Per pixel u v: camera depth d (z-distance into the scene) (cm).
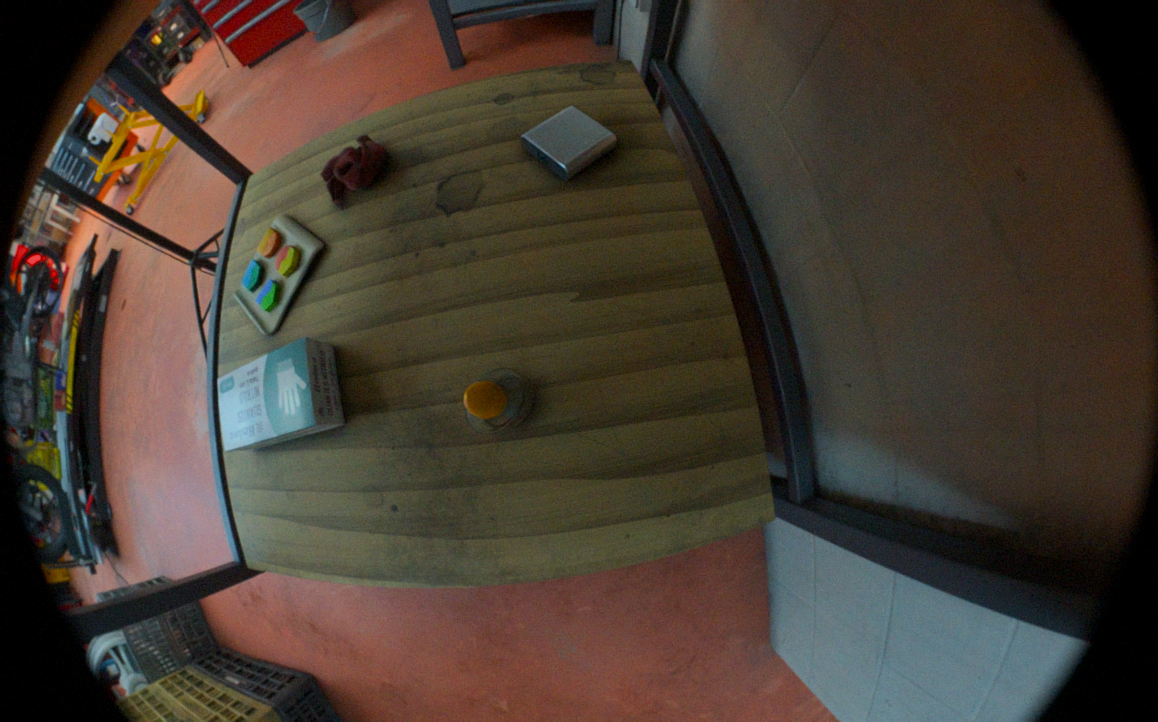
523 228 47.4
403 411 42.8
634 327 45.0
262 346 44.0
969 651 10.5
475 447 42.1
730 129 49.4
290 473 40.5
